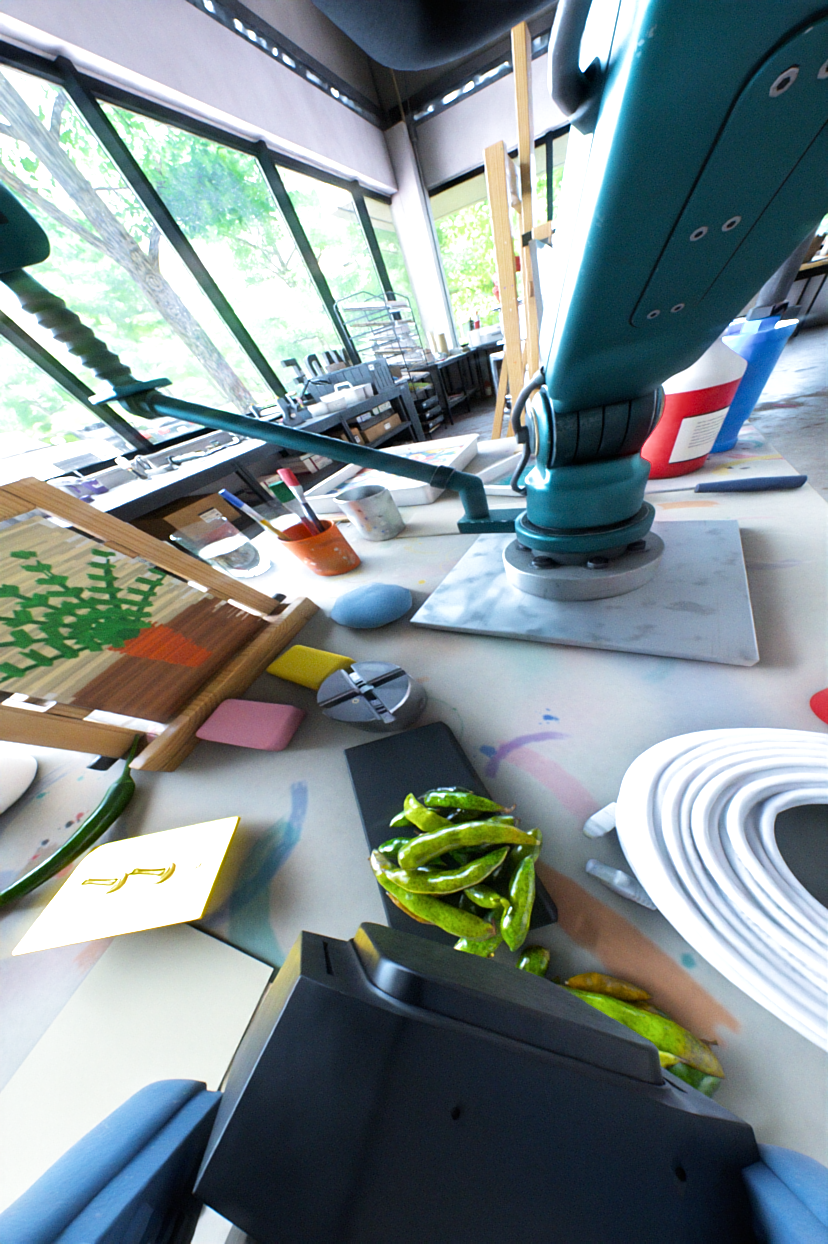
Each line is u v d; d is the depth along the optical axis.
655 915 0.173
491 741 0.265
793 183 0.090
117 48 1.710
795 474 0.470
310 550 0.483
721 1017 0.145
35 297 0.265
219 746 0.322
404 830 0.208
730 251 0.107
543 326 0.166
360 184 3.469
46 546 0.310
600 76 0.076
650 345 0.149
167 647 0.362
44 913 0.218
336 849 0.230
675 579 0.340
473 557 0.461
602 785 0.224
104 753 0.312
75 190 4.099
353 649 0.389
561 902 0.184
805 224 0.101
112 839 0.272
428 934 0.169
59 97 3.832
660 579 0.345
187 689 0.367
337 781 0.268
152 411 0.339
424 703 0.300
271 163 2.554
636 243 0.101
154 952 0.206
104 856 0.249
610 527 0.287
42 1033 0.190
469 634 0.365
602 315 0.129
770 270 0.117
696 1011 0.148
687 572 0.344
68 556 0.320
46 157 3.876
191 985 0.190
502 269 0.971
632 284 0.116
